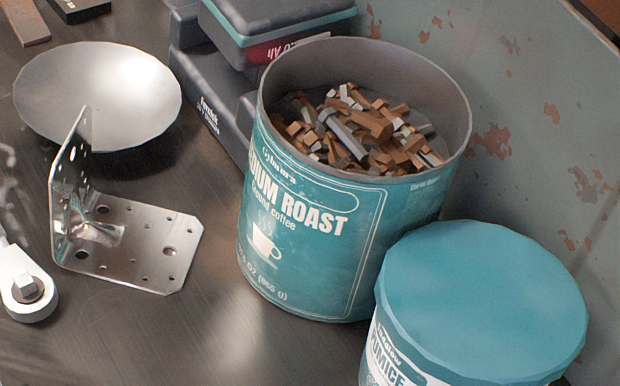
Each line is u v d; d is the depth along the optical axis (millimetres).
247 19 851
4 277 810
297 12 865
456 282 713
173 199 902
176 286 837
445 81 782
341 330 831
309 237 761
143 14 1058
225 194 912
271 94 796
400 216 740
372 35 918
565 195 757
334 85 830
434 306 698
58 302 821
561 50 716
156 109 955
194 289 842
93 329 808
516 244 741
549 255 737
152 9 1064
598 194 727
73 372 781
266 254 805
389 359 718
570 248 770
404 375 710
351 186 711
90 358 791
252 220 802
